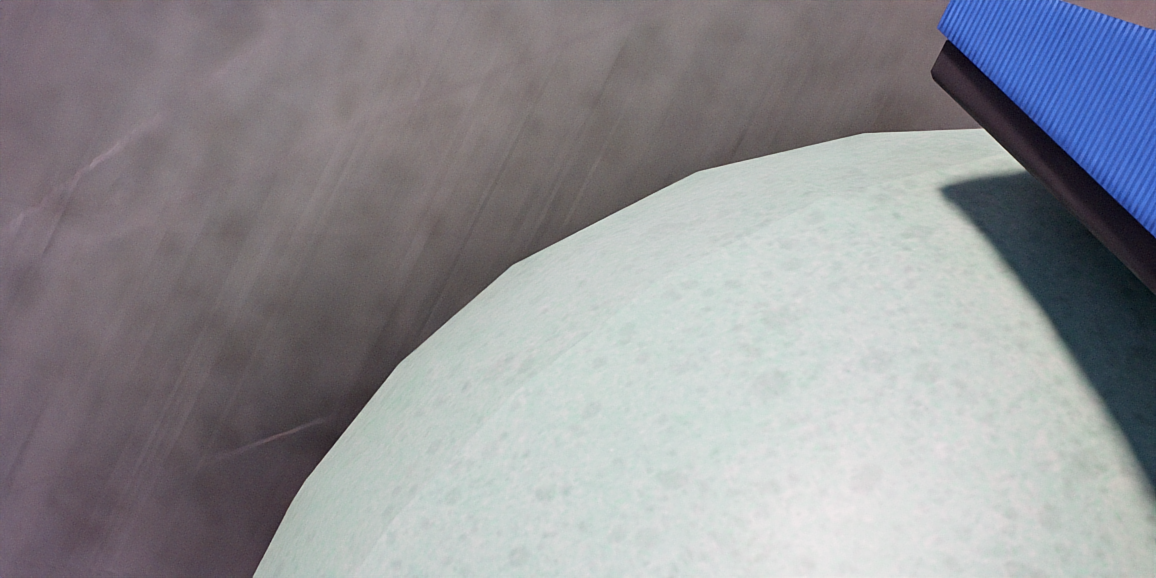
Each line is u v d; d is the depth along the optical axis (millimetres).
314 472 101
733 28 125
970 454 83
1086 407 84
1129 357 86
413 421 94
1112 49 79
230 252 120
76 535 122
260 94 118
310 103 119
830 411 84
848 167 98
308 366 124
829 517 81
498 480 88
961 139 101
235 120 118
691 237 95
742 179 99
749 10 125
